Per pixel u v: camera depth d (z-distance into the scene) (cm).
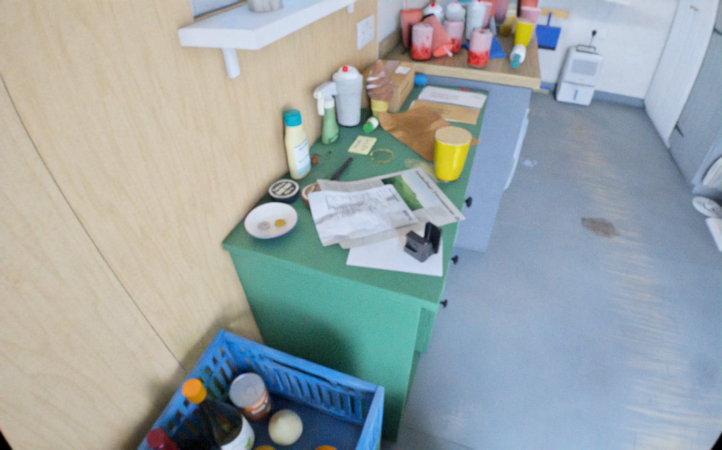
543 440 115.6
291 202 81.6
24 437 37.4
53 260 40.5
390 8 142.2
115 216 48.3
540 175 236.1
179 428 62.8
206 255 69.5
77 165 41.3
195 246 65.9
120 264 50.7
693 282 163.7
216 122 64.0
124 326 53.2
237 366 79.2
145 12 45.0
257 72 71.9
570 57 300.4
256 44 48.1
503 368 136.9
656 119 284.0
